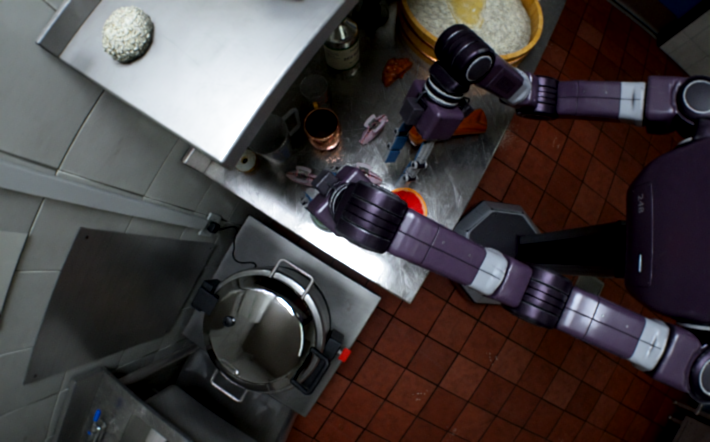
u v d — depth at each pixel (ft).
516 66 2.703
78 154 1.415
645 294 1.489
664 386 5.150
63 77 1.098
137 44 0.919
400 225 1.263
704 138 1.123
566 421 5.124
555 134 5.653
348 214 1.218
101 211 1.794
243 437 3.090
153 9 1.001
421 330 5.311
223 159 0.944
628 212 1.757
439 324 5.323
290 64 0.974
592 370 5.217
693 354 1.093
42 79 1.000
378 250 1.219
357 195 1.212
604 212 5.508
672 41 5.510
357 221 1.189
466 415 5.162
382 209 1.190
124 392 2.451
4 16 0.696
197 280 3.840
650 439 5.031
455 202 2.623
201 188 2.873
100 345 2.359
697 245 1.151
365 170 2.497
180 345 4.319
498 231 4.616
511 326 5.313
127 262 2.288
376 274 2.568
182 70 0.971
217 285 3.256
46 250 1.460
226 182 2.636
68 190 1.392
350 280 3.959
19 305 1.373
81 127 1.353
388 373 5.240
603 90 1.641
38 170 1.206
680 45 5.425
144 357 3.359
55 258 1.554
